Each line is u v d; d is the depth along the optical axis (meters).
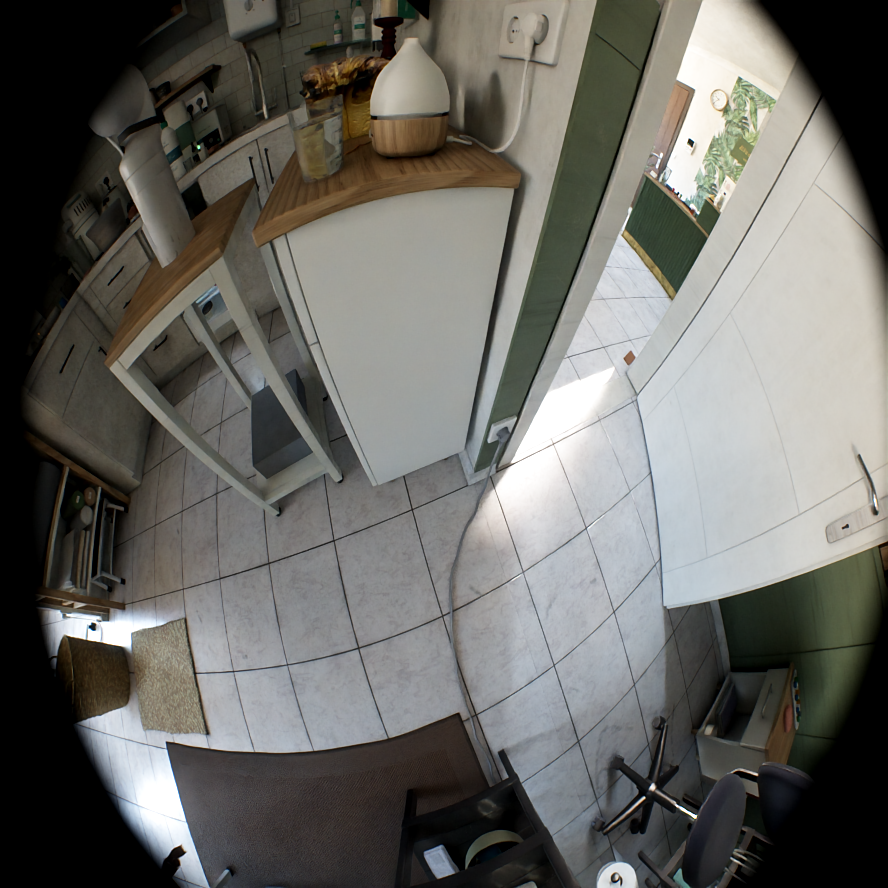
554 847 0.209
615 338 1.464
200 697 0.453
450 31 0.277
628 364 1.381
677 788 0.449
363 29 0.560
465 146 0.308
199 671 0.501
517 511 0.985
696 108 1.194
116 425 0.499
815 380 0.220
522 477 1.039
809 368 0.240
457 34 0.266
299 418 0.598
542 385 0.666
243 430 0.960
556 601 0.865
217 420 0.954
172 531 0.687
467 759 0.609
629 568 0.927
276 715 0.553
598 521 0.998
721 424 0.655
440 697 0.703
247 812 0.300
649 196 1.729
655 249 1.921
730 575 0.516
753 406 0.489
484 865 0.217
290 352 1.152
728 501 0.589
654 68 0.114
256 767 0.419
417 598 0.829
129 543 0.548
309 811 0.404
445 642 0.782
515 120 0.269
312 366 0.900
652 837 0.350
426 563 0.880
